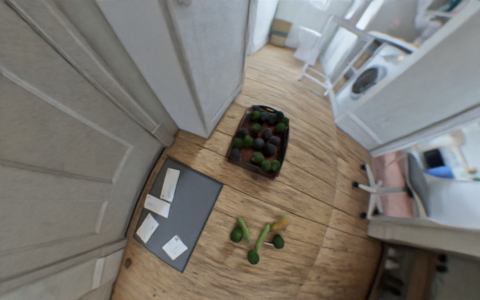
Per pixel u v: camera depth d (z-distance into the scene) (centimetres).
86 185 22.3
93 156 23.9
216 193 59.7
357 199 55.8
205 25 17.2
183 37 15.1
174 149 68.3
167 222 53.9
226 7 16.3
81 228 20.1
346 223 50.9
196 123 54.8
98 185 27.7
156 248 48.2
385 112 34.1
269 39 150.1
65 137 12.6
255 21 67.5
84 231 21.3
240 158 61.8
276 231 53.3
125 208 46.2
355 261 39.1
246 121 73.3
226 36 27.2
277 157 65.4
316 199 58.0
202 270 45.9
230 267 46.9
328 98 91.6
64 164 13.7
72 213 16.9
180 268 45.1
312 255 46.4
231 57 40.3
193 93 34.8
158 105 45.8
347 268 38.4
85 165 21.3
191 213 56.1
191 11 11.4
